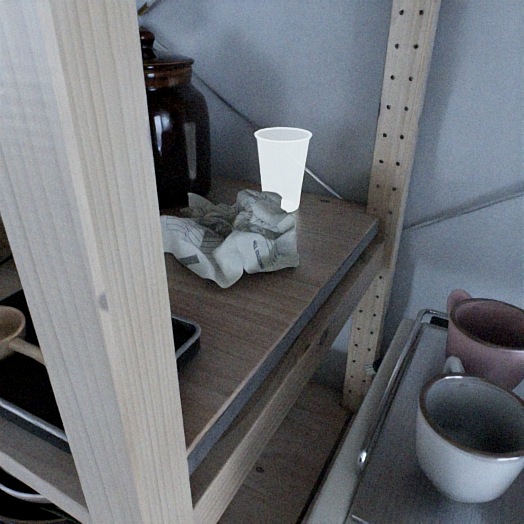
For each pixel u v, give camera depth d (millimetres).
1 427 289
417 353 379
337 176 641
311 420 734
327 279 447
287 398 382
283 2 577
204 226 510
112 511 216
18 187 140
